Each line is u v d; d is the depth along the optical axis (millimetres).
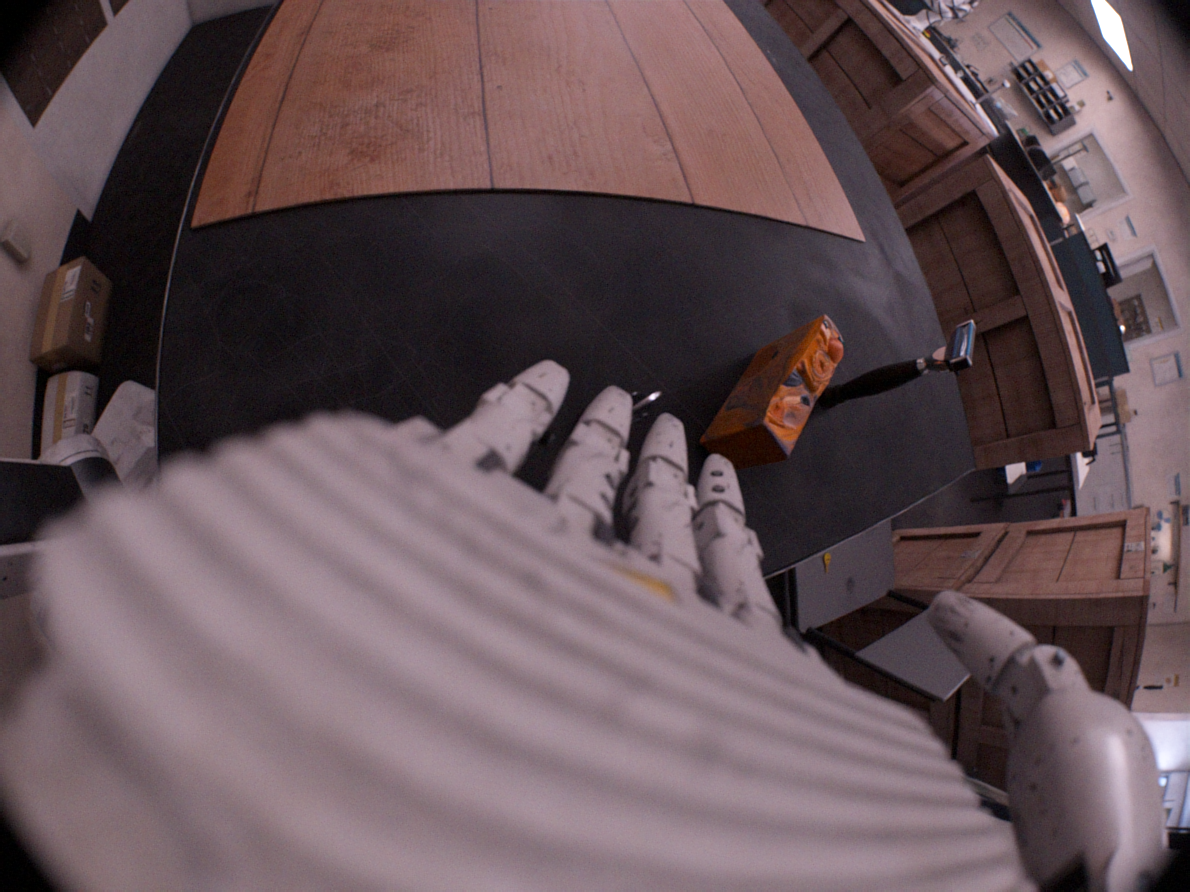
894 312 369
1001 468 2163
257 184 178
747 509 258
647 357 251
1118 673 399
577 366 234
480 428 74
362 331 196
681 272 272
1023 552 902
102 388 688
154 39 594
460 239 223
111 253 712
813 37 904
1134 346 2400
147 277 776
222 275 169
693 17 369
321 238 194
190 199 163
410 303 207
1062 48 1730
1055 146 2609
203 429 158
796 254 322
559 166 251
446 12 246
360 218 203
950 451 371
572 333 237
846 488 295
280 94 187
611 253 256
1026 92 2497
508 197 238
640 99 293
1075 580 618
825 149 393
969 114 744
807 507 277
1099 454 2834
